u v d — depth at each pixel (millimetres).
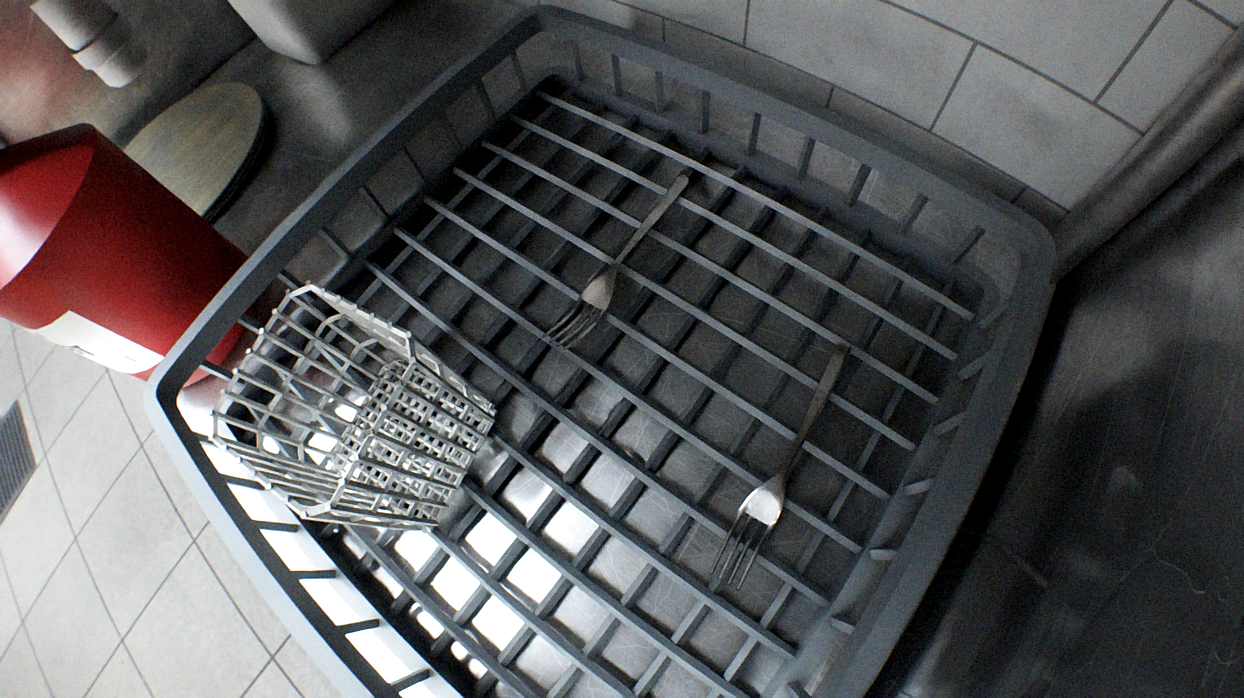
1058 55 292
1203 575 122
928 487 279
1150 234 276
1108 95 284
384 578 343
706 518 326
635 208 454
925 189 336
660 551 326
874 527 310
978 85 357
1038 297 278
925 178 329
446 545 334
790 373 364
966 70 355
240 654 479
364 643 324
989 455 335
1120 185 277
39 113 477
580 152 470
